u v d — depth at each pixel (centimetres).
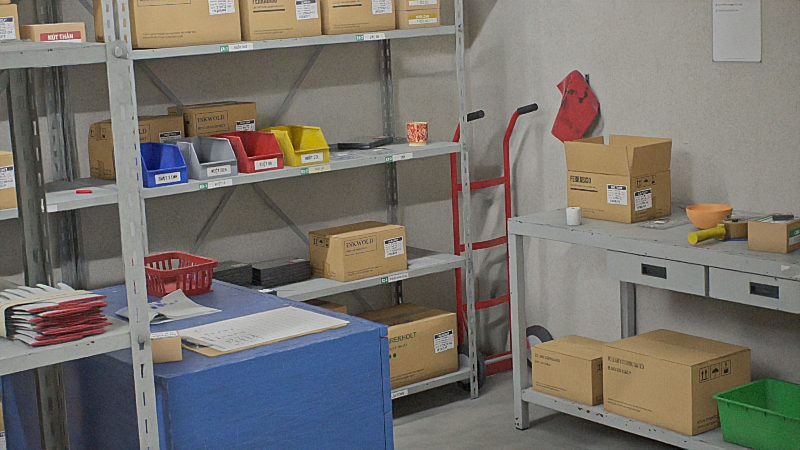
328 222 574.9
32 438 304.7
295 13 495.2
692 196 524.1
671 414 464.5
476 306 584.2
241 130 517.7
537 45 577.6
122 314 297.6
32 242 272.8
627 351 476.6
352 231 530.9
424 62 596.7
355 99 576.5
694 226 477.4
